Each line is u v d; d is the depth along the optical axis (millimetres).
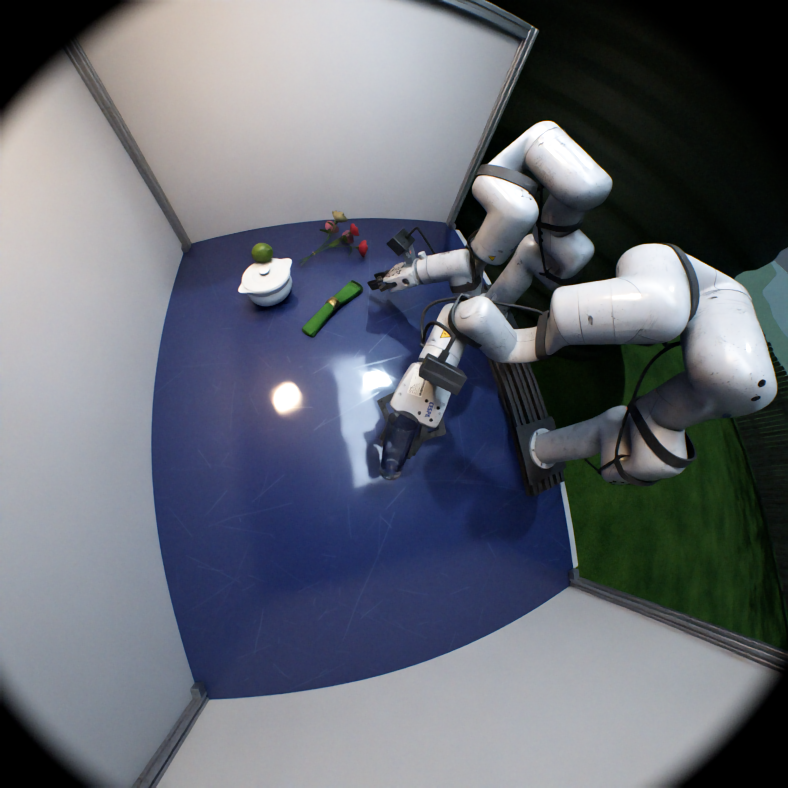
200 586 442
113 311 397
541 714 235
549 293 1464
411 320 753
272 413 606
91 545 266
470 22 262
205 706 319
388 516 579
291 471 574
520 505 635
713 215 522
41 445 217
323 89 387
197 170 491
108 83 215
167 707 255
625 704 190
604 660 282
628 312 180
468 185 751
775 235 450
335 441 613
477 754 204
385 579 529
